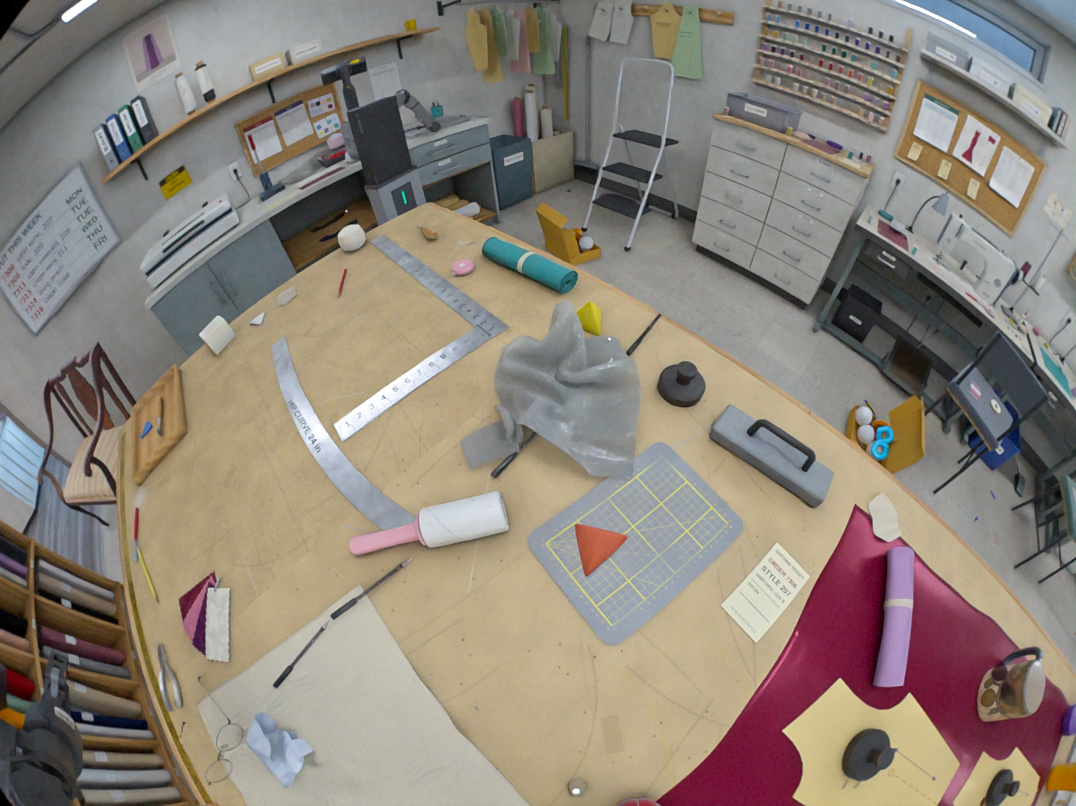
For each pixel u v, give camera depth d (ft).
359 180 6.938
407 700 1.100
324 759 0.907
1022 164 1.990
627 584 1.376
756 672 1.133
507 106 8.313
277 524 1.515
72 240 2.281
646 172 7.142
